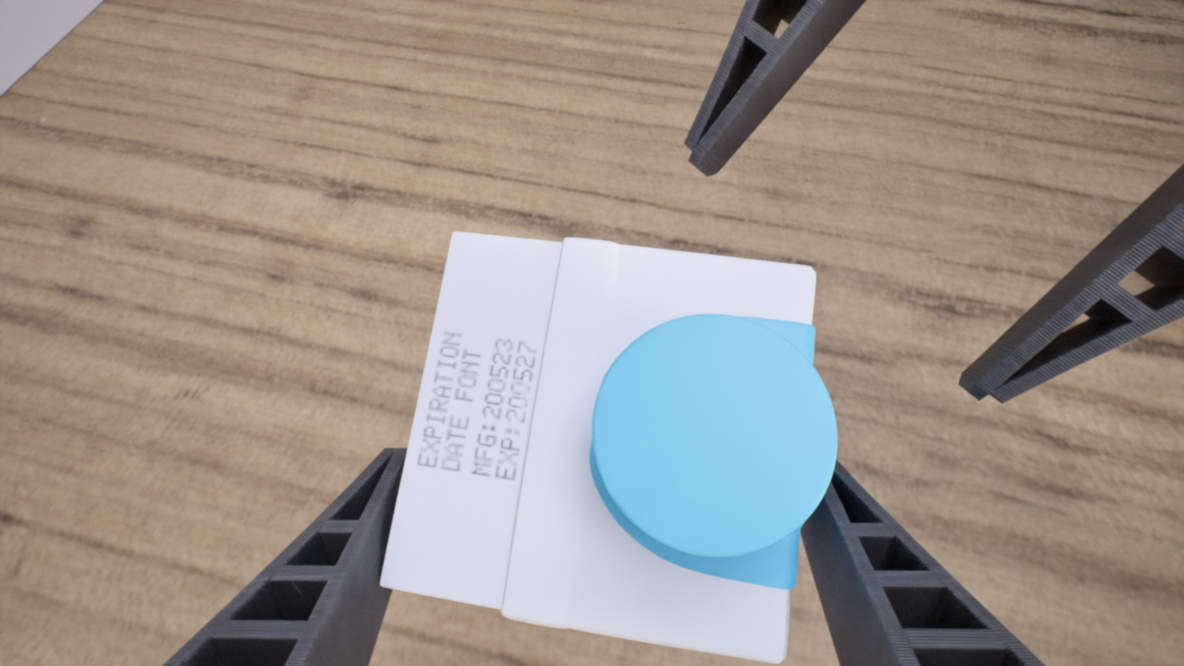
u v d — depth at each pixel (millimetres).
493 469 96
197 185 522
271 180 523
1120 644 334
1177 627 337
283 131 552
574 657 338
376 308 455
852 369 420
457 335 101
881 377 416
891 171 509
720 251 473
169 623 352
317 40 617
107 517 384
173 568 367
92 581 365
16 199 520
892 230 478
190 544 374
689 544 75
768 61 95
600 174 516
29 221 507
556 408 95
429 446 98
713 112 100
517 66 588
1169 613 341
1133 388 407
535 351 99
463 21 626
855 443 394
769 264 97
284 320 452
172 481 394
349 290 464
